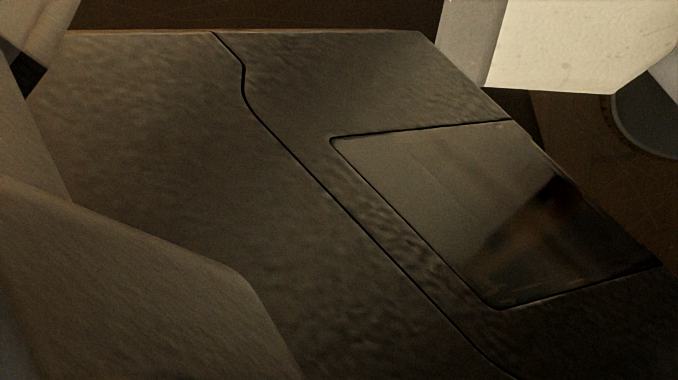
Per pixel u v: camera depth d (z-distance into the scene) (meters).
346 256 0.122
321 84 0.146
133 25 0.375
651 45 0.246
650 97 0.491
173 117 0.126
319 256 0.120
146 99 0.126
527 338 0.127
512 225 0.143
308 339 0.110
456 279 0.129
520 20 0.242
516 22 0.242
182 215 0.115
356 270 0.121
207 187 0.120
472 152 0.151
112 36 0.132
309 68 0.147
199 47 0.139
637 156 0.685
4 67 0.065
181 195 0.117
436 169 0.144
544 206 0.150
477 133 0.156
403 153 0.143
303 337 0.110
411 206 0.135
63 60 0.124
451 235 0.135
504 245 0.139
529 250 0.141
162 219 0.113
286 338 0.109
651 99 0.491
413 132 0.148
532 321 0.130
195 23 0.373
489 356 0.122
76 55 0.126
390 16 0.369
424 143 0.147
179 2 0.377
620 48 0.244
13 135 0.060
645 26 0.240
